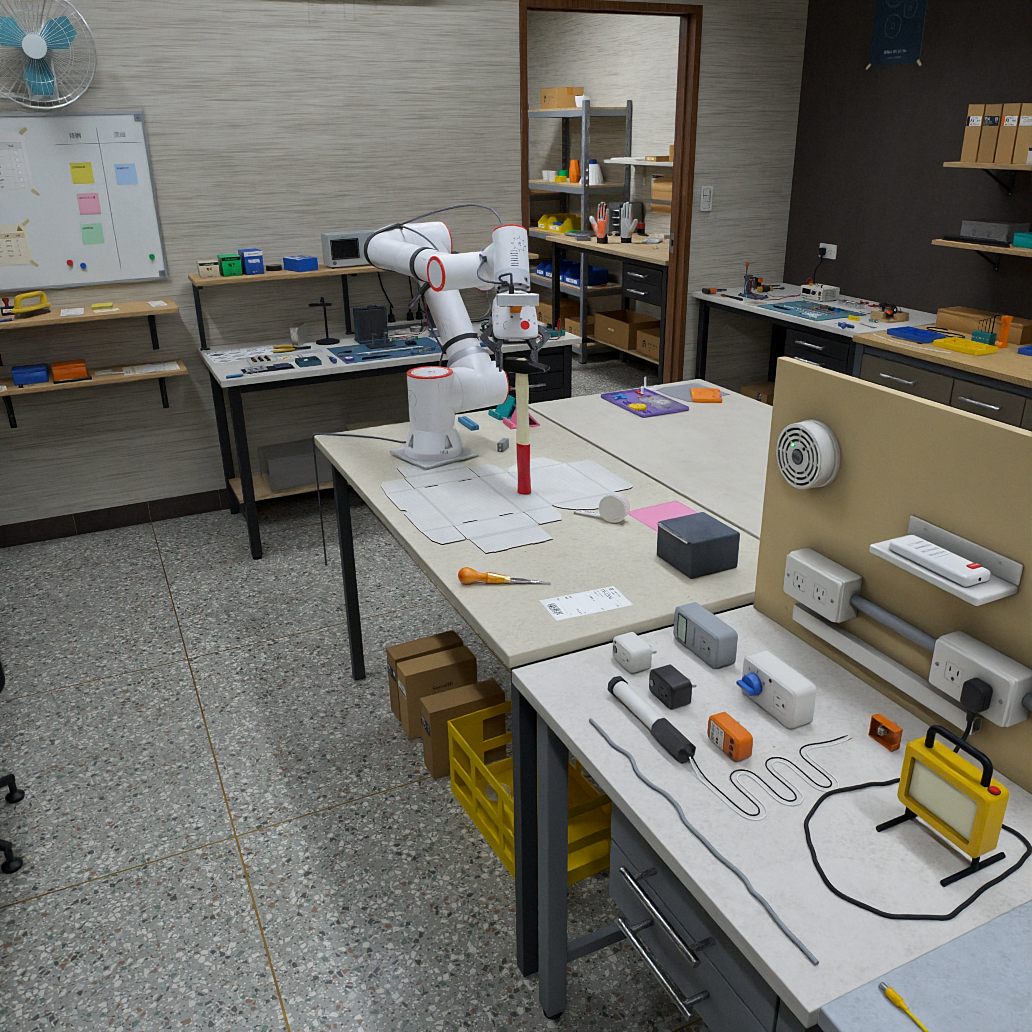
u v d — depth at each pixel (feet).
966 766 3.486
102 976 6.070
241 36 11.508
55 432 12.194
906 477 4.225
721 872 3.538
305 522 13.070
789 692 4.297
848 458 4.538
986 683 3.819
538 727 4.950
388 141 12.725
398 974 6.060
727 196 15.383
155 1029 5.704
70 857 7.080
